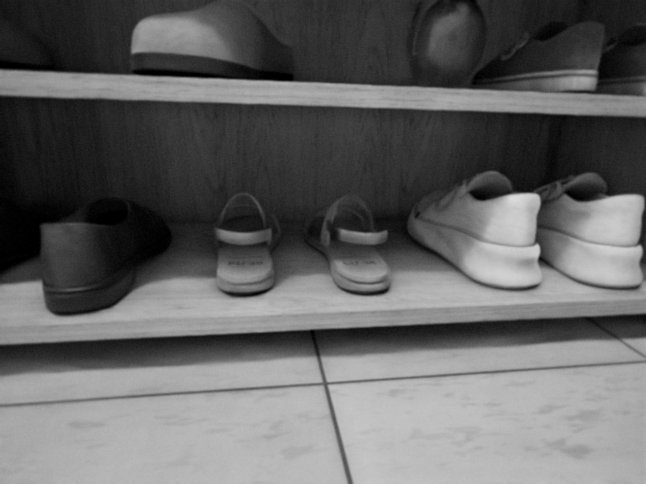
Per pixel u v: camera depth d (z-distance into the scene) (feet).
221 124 2.133
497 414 1.222
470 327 1.692
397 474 1.014
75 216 1.529
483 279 1.580
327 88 1.212
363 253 1.715
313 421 1.170
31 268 1.608
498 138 2.376
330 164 2.279
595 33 1.413
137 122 2.072
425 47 1.493
